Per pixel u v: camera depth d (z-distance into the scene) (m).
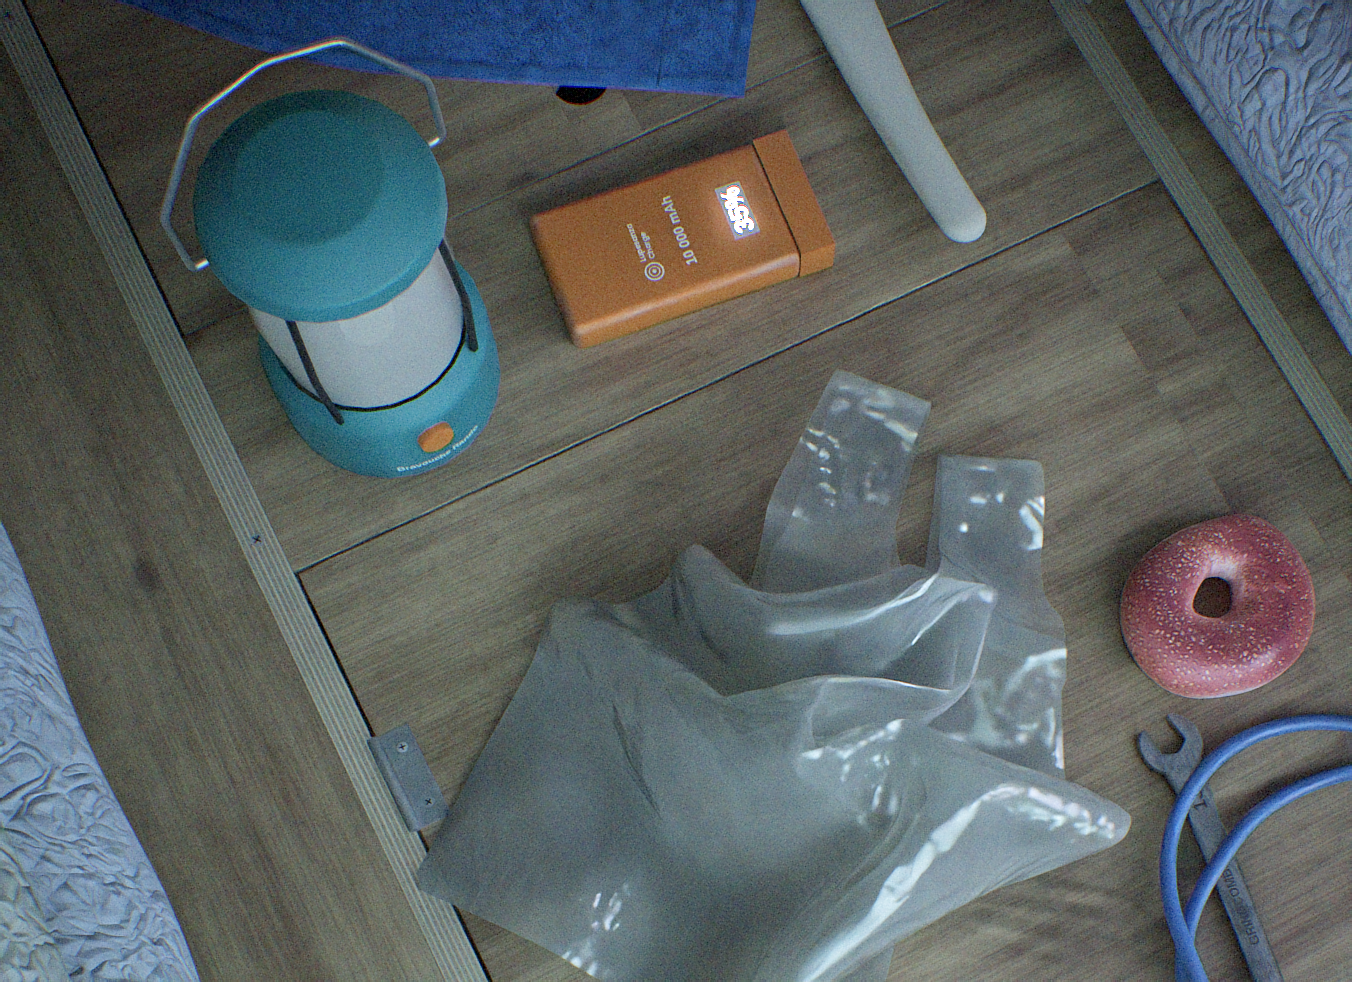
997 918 0.766
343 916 0.765
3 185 0.846
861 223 0.844
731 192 0.822
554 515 0.809
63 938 0.650
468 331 0.749
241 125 0.670
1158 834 0.775
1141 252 0.841
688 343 0.829
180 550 0.804
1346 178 0.745
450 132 0.854
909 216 0.845
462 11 0.865
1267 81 0.759
